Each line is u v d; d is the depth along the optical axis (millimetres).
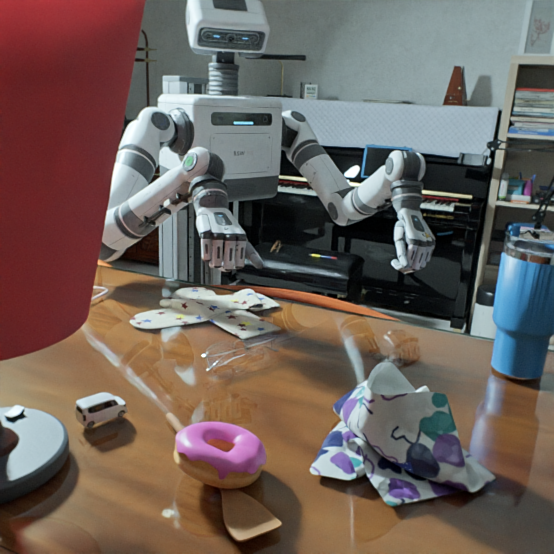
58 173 479
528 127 2962
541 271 842
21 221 471
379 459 668
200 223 989
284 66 3787
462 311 3149
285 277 2758
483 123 3035
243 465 605
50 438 666
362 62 3586
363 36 3543
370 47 3543
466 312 3246
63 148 473
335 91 3699
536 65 2968
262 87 3884
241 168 1544
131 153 1329
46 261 507
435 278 3398
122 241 1182
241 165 1542
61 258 520
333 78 3682
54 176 477
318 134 3402
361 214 1440
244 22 1417
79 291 566
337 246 3588
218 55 1508
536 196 3105
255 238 3801
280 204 3392
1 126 428
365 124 3279
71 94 459
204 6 1413
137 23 522
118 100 525
